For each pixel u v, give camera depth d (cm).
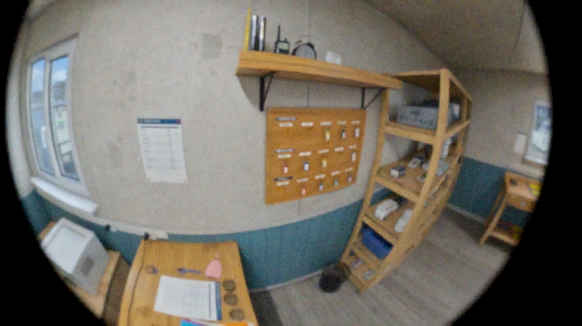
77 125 35.9
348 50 80.3
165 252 48.8
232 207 68.3
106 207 43.1
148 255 41.8
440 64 143.6
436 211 101.3
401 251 75.1
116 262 32.6
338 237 100.3
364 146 93.1
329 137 79.1
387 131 86.7
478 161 106.5
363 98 86.5
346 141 83.6
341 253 108.5
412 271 70.6
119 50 43.1
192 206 61.5
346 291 76.6
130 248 47.0
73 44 29.7
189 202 60.9
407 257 92.7
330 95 79.0
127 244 46.4
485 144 98.2
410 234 62.7
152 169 53.5
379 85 66.3
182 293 29.1
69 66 30.7
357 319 41.4
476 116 118.8
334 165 82.8
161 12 47.8
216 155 63.6
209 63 58.5
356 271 91.7
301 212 82.7
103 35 37.8
